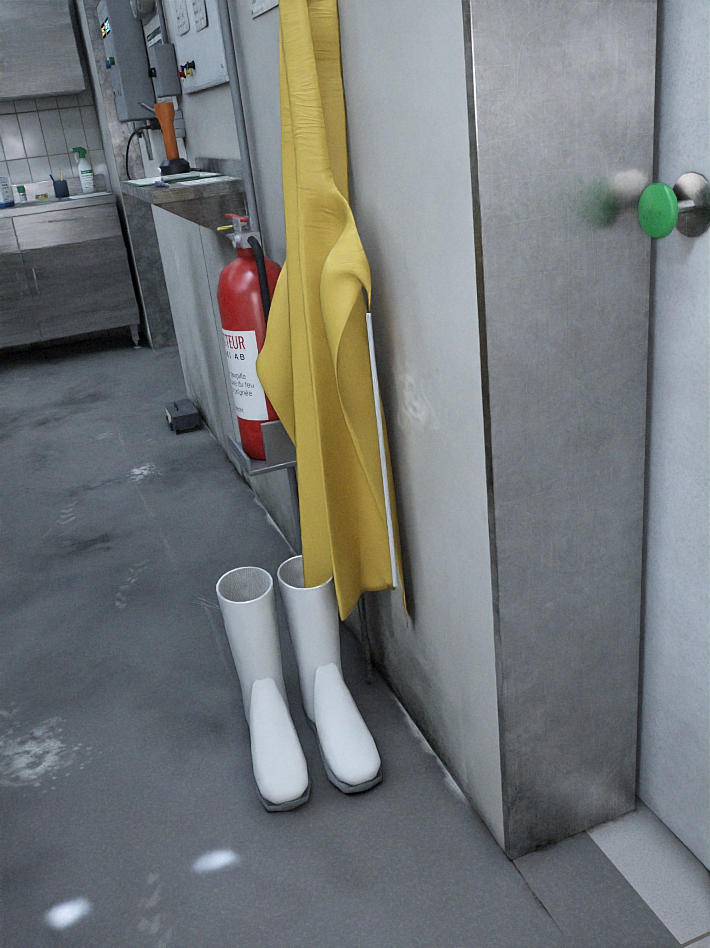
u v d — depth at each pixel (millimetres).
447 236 1147
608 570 1322
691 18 1015
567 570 1293
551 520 1250
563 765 1435
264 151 1888
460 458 1275
